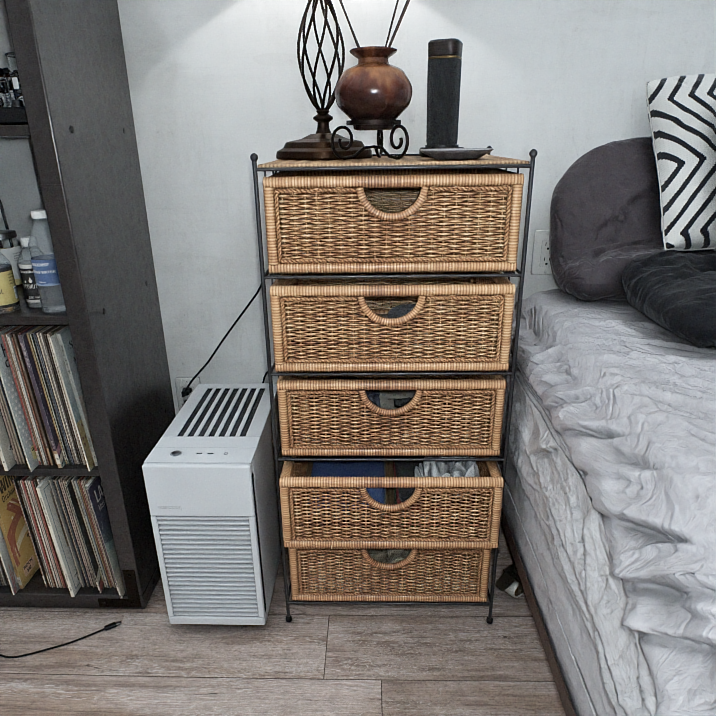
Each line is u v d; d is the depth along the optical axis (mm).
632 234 1274
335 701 1169
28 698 1181
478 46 1296
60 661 1266
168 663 1259
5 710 1156
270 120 1366
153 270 1469
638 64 1301
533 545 1143
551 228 1339
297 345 1107
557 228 1316
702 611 539
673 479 670
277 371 1128
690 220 1181
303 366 1118
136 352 1360
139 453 1375
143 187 1430
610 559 702
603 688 805
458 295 1063
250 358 1592
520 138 1365
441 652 1277
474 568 1296
